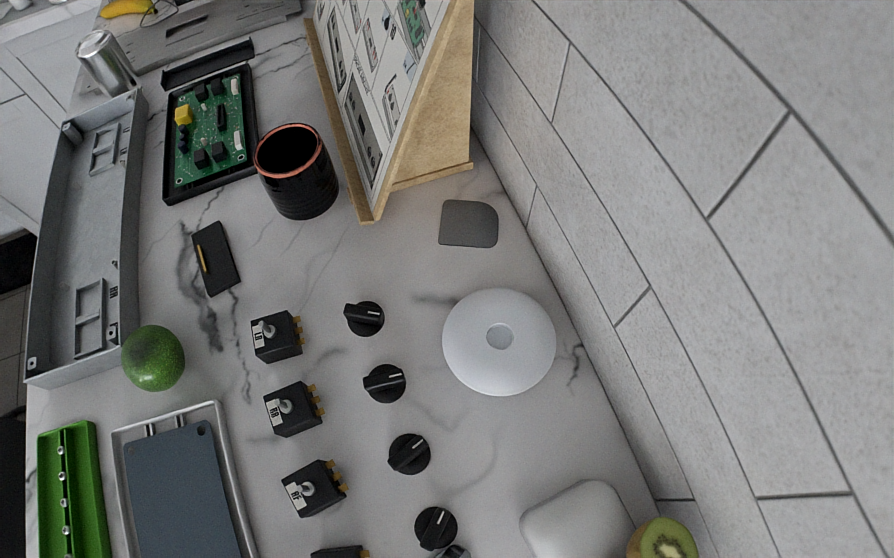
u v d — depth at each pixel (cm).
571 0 25.1
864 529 14.8
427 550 35.3
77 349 41.7
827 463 16.4
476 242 48.1
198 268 47.0
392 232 49.0
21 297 144.3
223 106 55.8
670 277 25.9
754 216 17.8
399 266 47.2
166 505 34.7
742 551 24.3
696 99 18.8
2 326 138.3
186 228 49.4
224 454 38.0
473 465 38.6
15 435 101.3
